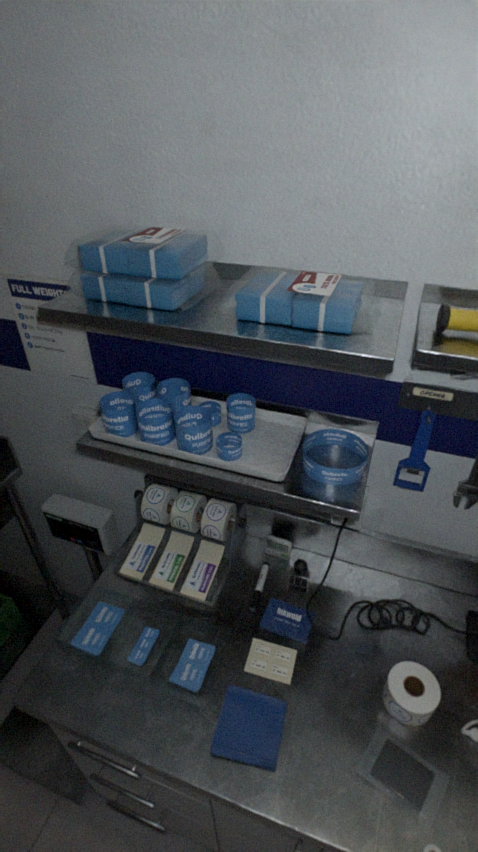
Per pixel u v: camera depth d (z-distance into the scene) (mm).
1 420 1381
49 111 792
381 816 739
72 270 972
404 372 845
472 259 698
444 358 600
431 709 822
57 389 1209
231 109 695
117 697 901
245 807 753
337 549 1152
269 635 1007
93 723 861
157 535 1180
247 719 856
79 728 854
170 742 835
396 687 855
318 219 744
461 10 541
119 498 1397
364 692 905
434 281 736
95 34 697
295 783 781
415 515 1029
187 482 1240
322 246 767
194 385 1037
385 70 602
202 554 1135
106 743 833
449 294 729
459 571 1050
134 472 1296
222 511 1109
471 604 1061
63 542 1691
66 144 816
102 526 1323
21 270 1021
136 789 1111
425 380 839
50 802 1418
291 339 634
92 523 1324
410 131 632
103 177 829
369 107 633
